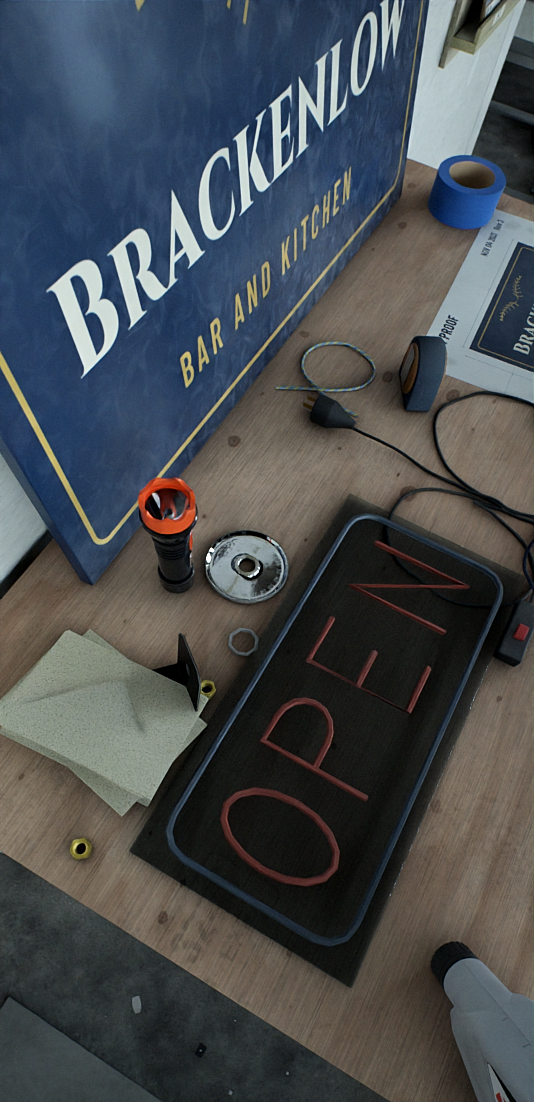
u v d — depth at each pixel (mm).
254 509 666
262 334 705
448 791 549
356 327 797
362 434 705
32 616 596
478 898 513
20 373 412
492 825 539
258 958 484
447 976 452
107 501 569
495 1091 387
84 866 505
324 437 715
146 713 541
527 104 2527
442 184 868
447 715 564
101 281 442
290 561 641
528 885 520
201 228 520
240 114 501
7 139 334
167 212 473
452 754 564
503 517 682
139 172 430
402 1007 476
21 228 365
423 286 839
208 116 468
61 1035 1084
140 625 599
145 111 411
